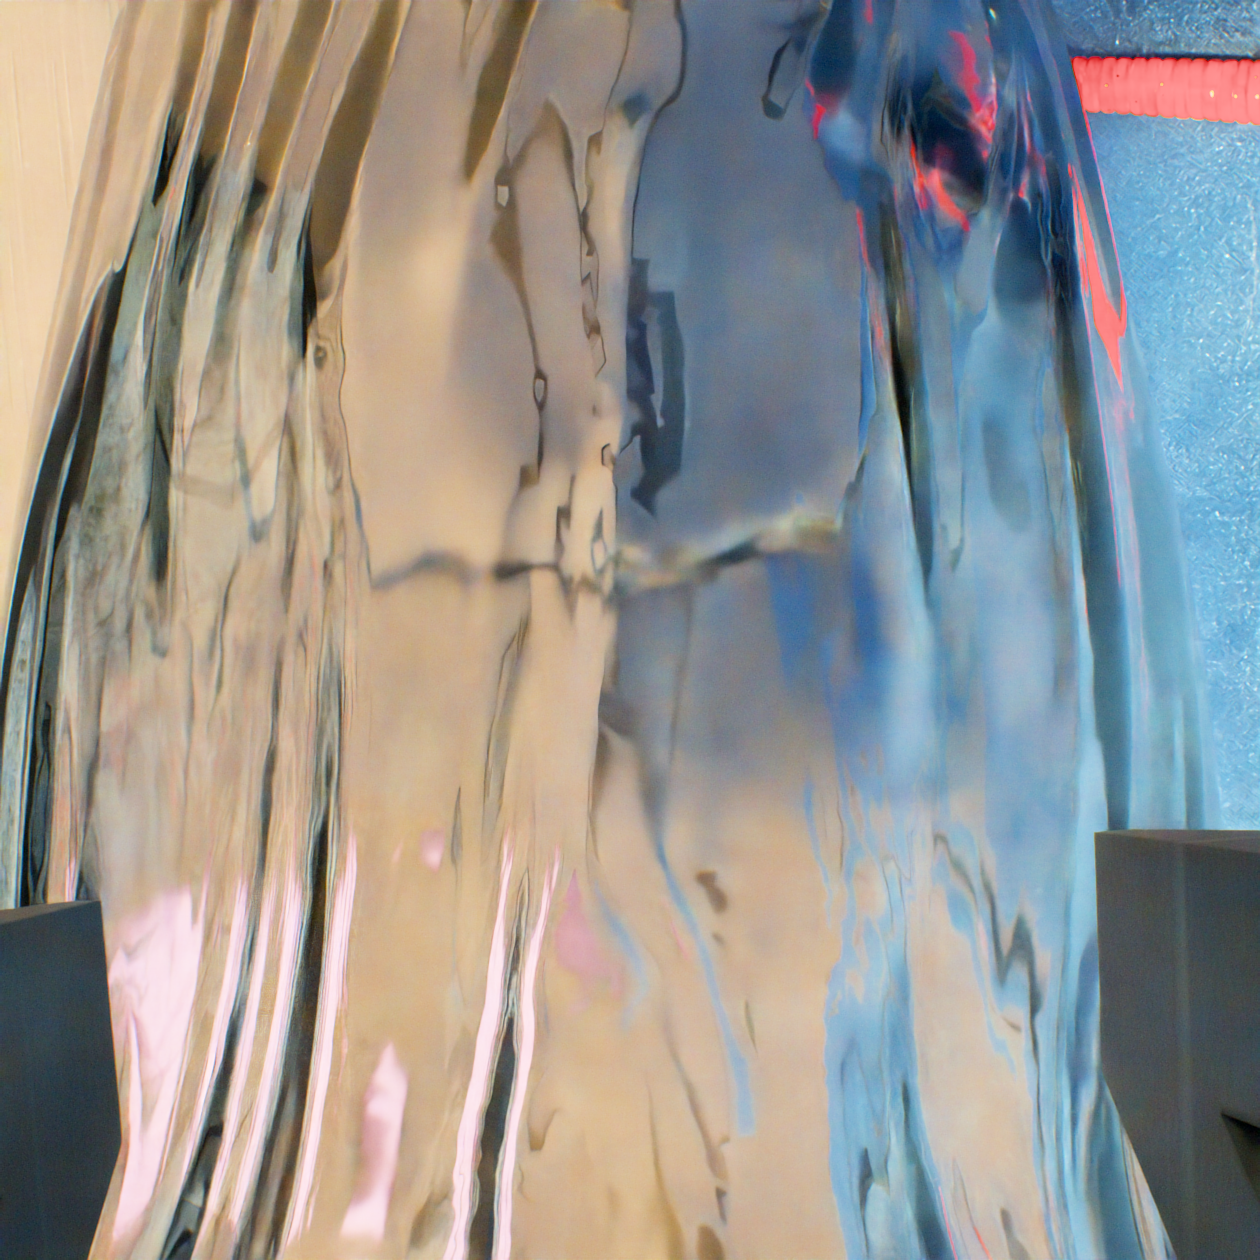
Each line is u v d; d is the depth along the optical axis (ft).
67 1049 0.466
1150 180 1.423
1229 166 1.411
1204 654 1.498
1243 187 1.413
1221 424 1.455
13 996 0.442
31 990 0.450
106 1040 0.486
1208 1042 0.435
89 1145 0.474
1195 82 1.378
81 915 0.476
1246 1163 0.424
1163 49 1.400
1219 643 1.494
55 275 1.586
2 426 1.625
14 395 1.617
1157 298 1.441
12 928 0.443
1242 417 1.451
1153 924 0.458
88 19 1.531
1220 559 1.478
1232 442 1.457
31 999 0.450
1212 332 1.440
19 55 1.547
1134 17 1.398
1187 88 1.380
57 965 0.463
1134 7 1.397
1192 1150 0.447
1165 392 1.456
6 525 1.646
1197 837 0.452
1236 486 1.464
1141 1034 0.468
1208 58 1.396
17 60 1.549
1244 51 1.391
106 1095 0.484
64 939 0.467
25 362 1.608
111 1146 0.486
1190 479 1.468
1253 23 1.386
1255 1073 0.416
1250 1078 0.418
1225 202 1.417
